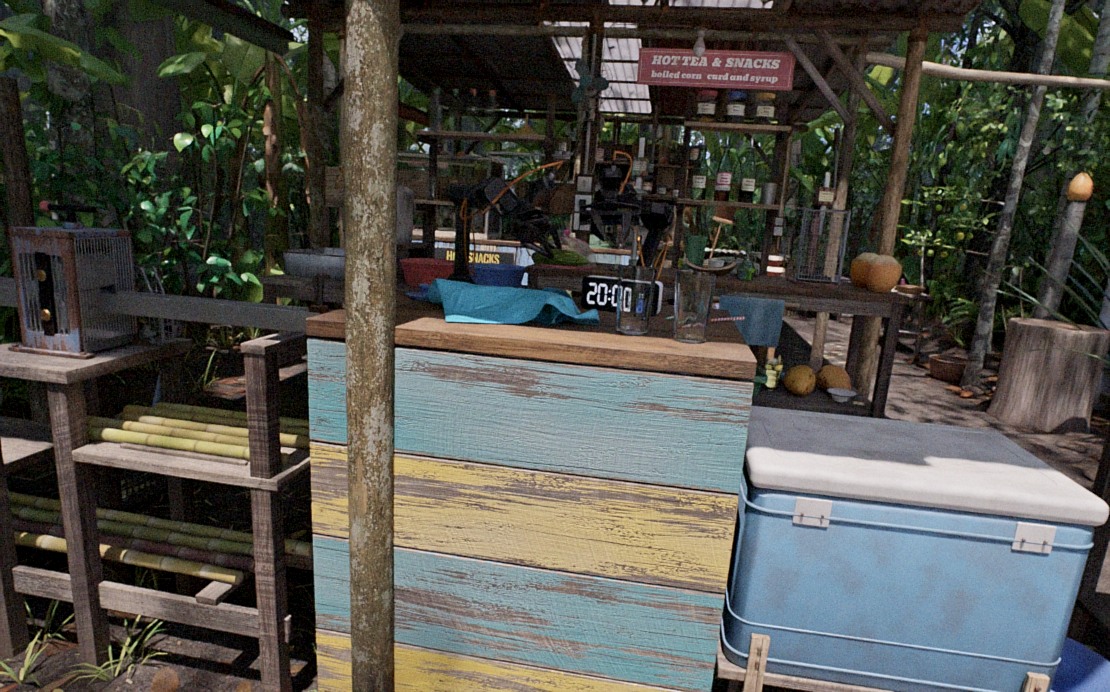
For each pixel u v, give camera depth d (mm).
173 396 1615
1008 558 1071
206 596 1387
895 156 3117
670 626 1095
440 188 3538
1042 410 3836
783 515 1120
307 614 1725
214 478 1282
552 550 1102
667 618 1093
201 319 1380
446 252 4808
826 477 1096
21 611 1495
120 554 1480
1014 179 4397
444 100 6984
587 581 1103
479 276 3004
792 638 1163
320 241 3702
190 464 1307
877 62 4056
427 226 3573
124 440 1373
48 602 1692
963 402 4404
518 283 3081
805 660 1168
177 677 1461
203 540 1554
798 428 1327
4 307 3049
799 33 4049
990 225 6963
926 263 6974
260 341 1238
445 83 6304
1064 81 3999
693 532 1054
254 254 4539
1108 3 5169
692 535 1055
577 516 1082
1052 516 1046
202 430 1454
